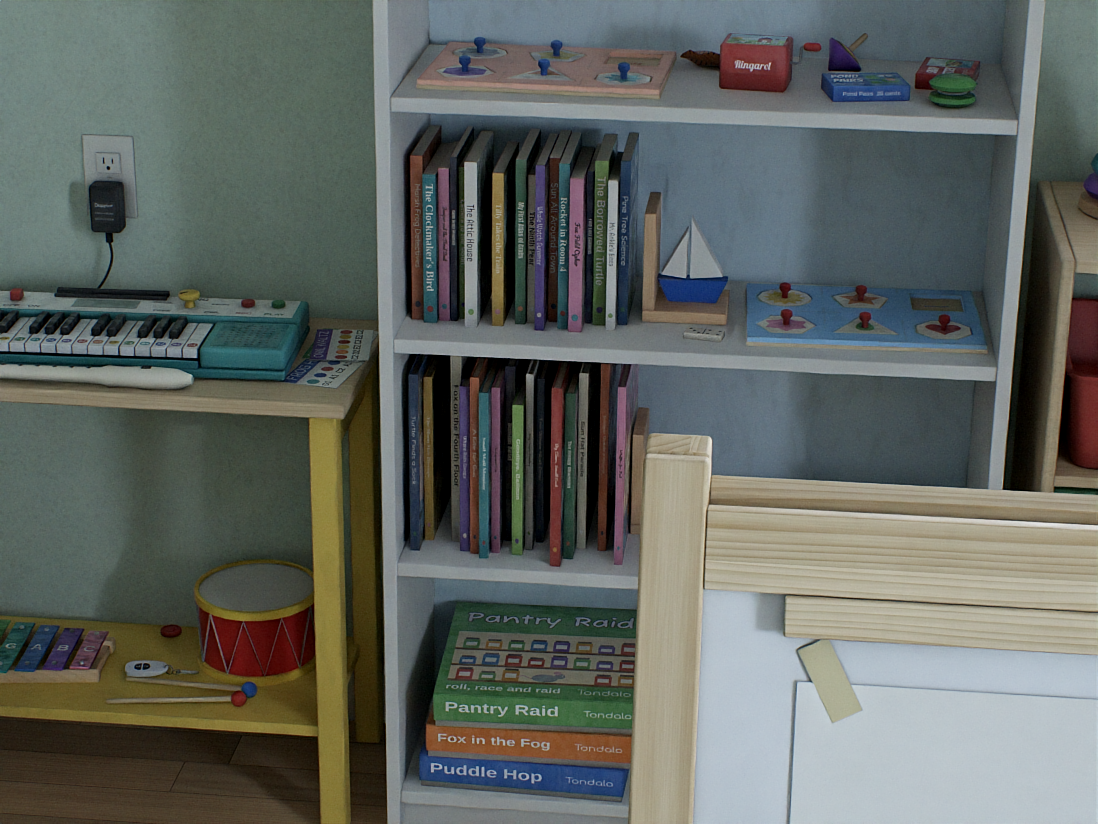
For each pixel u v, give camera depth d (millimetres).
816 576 1416
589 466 2988
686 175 3017
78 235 3169
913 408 3098
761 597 1426
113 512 3316
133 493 3301
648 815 1446
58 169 3137
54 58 3082
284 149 3092
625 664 3094
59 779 3220
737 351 2807
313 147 3087
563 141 2896
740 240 3041
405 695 3066
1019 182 2675
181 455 3271
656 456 1422
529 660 3102
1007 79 2820
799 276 3050
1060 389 2718
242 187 3118
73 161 3131
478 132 3027
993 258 2890
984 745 1422
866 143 2976
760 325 2863
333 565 2951
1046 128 2970
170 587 3349
